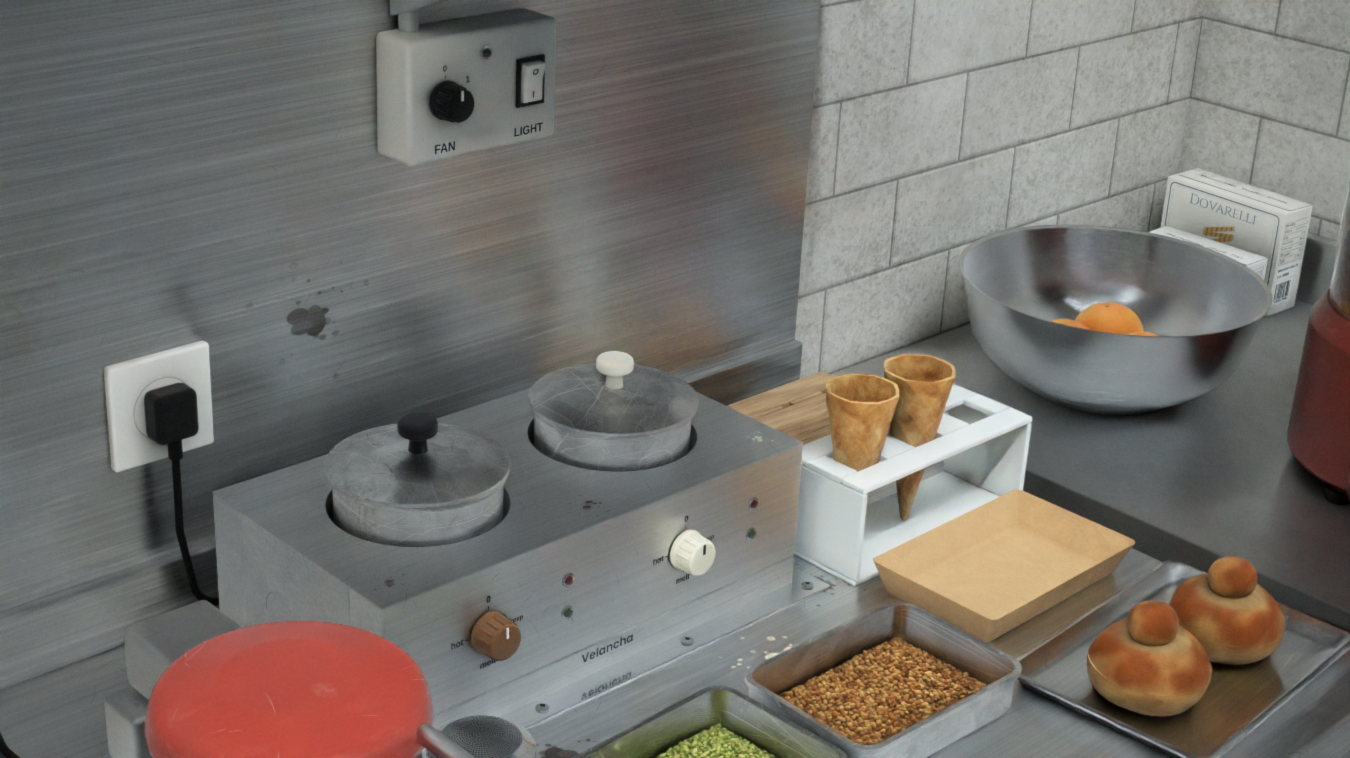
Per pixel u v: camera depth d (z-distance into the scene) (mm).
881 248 2061
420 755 1128
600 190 1737
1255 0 2294
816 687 1490
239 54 1435
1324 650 1592
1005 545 1735
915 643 1559
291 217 1515
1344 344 1795
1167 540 1777
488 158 1634
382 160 1558
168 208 1436
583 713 1466
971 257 2080
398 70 1499
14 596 1452
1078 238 2161
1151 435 1962
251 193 1482
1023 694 1516
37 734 1409
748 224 1889
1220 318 2086
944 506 1790
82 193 1383
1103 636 1514
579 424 1532
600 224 1750
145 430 1474
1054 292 2167
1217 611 1550
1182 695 1474
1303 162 2300
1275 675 1554
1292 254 2264
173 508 1527
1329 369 1815
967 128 2097
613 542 1476
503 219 1668
